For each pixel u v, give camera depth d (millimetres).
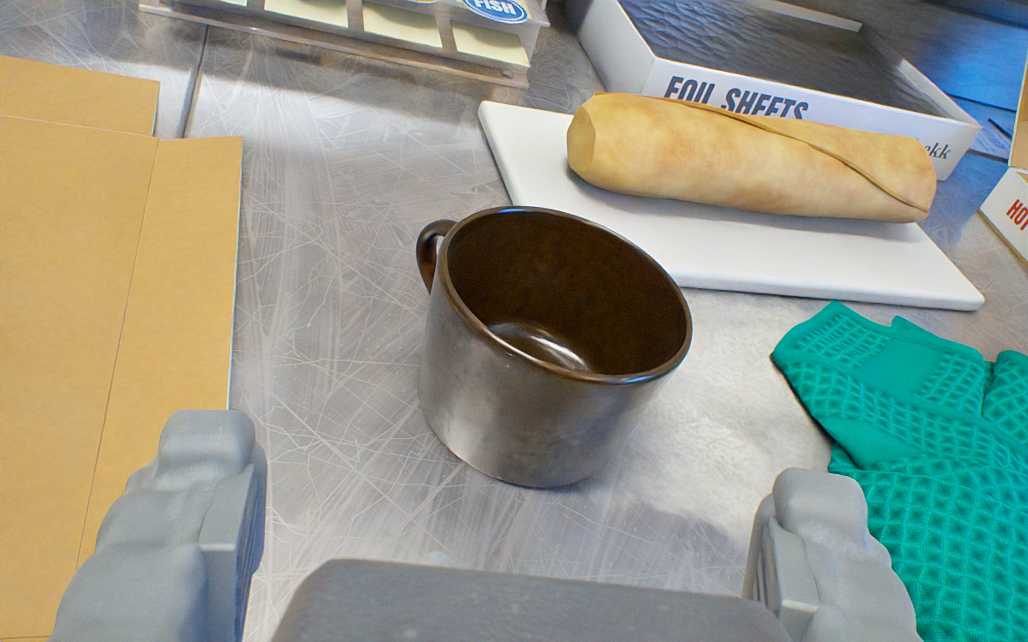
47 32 466
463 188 470
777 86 596
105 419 289
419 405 338
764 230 509
